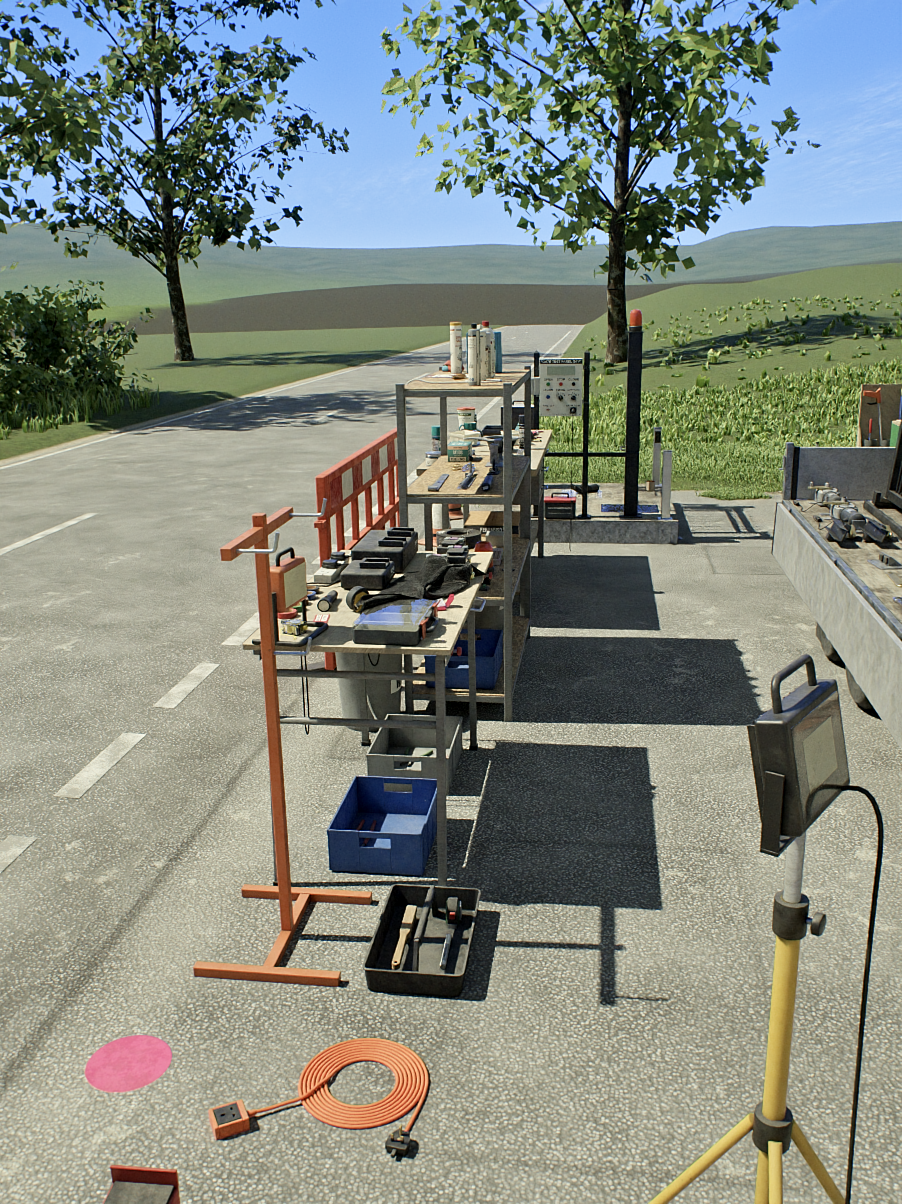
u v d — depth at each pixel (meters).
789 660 5.253
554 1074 2.465
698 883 3.263
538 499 6.852
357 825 3.643
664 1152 2.230
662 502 7.764
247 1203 2.120
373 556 3.781
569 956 2.912
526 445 5.377
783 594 6.421
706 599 6.344
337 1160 2.226
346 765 4.148
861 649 4.065
